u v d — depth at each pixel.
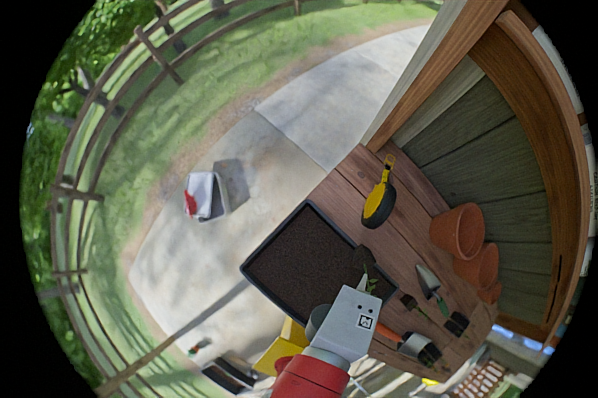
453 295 0.402
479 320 0.370
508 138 0.152
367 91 1.498
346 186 0.453
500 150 0.188
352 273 0.381
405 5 2.302
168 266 1.228
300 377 0.105
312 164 1.374
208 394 0.930
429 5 2.731
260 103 1.467
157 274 1.207
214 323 1.161
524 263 0.196
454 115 0.251
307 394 0.080
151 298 1.154
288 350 0.385
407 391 0.959
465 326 0.338
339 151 1.393
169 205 1.314
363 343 0.122
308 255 0.383
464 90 0.176
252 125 1.424
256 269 0.380
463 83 0.167
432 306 0.400
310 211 0.401
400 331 0.389
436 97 0.245
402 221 0.441
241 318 1.182
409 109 0.251
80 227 0.903
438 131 0.325
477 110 0.189
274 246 0.388
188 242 1.270
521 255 0.209
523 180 0.153
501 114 0.140
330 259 0.384
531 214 0.150
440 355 0.314
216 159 1.378
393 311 0.402
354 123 1.435
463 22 0.052
